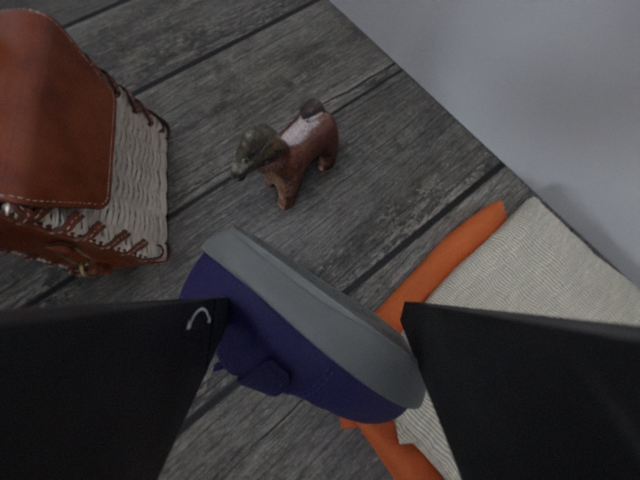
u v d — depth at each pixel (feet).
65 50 0.521
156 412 0.191
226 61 0.976
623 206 0.676
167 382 0.204
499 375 0.164
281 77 0.962
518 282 0.702
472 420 0.190
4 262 0.742
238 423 0.645
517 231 0.699
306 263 0.765
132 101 0.716
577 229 0.811
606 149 0.634
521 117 0.748
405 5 0.828
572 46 0.574
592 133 0.638
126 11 1.035
